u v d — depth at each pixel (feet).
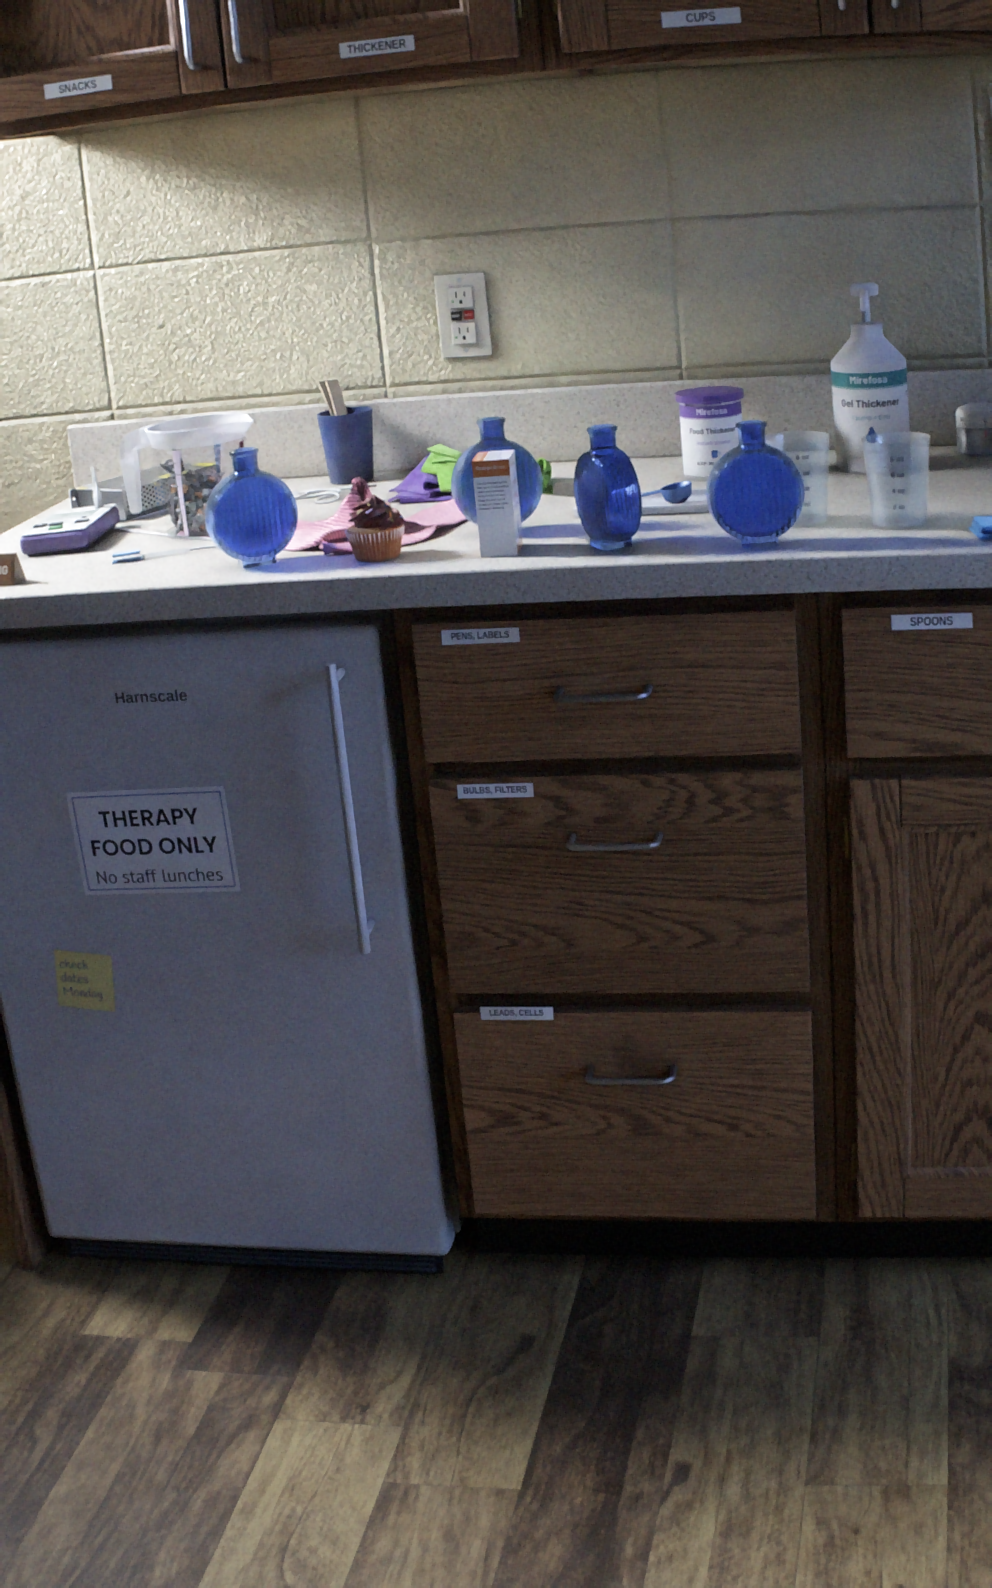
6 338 8.954
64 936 7.722
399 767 7.312
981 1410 6.780
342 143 8.352
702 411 7.794
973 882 6.888
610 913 7.167
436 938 7.414
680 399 7.832
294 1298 7.944
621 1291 7.786
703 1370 7.221
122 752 7.392
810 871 7.037
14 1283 8.193
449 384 8.644
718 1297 7.674
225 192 8.524
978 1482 6.400
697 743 6.881
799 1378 7.105
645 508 7.321
